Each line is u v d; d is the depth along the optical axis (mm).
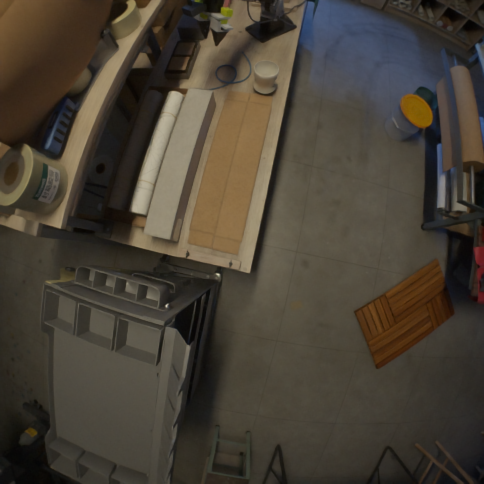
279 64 814
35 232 509
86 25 301
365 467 1354
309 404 1416
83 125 396
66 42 279
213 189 763
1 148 460
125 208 737
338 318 1467
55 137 354
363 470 1351
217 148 775
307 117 1581
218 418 1409
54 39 251
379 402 1410
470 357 1424
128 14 370
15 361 1424
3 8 149
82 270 563
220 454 1359
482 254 947
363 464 1358
